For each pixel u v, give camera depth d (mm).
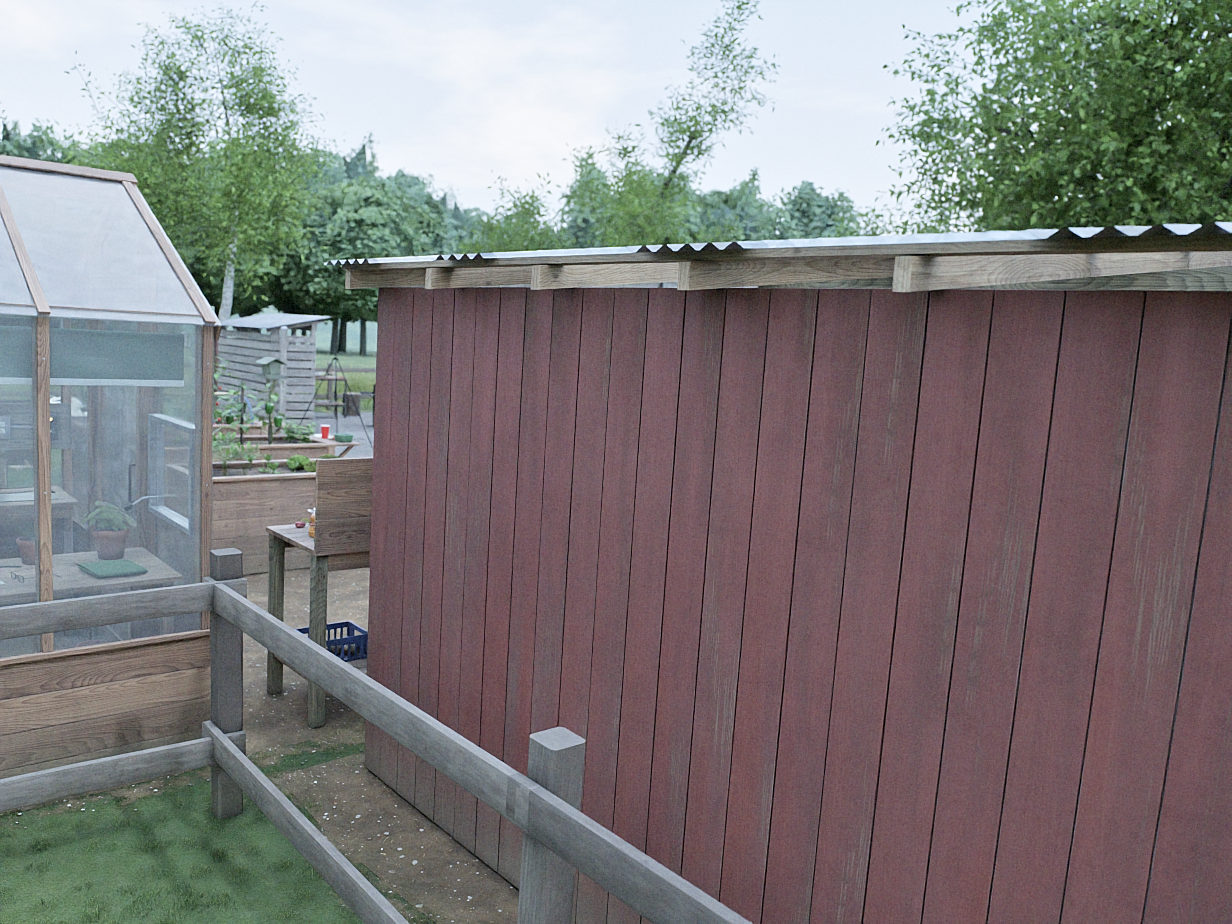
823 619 2257
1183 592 1667
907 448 2070
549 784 2020
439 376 3505
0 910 2946
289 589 6751
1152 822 1718
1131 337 1719
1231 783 1620
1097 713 1786
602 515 2844
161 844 3394
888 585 2118
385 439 3834
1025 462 1876
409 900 3166
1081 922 1820
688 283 2351
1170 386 1671
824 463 2238
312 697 4442
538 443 3070
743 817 2468
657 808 2713
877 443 2126
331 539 4368
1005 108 19459
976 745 1975
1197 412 1640
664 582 2656
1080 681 1810
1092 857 1801
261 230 20547
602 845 1832
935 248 1883
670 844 2678
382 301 3811
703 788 2573
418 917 3079
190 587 3373
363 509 4455
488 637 3329
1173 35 16173
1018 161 17192
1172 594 1681
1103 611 1775
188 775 3923
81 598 3152
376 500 3911
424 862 3401
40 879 3126
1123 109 16320
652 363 2658
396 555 3799
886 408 2105
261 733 4371
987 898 1967
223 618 3496
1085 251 1689
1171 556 1680
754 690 2425
